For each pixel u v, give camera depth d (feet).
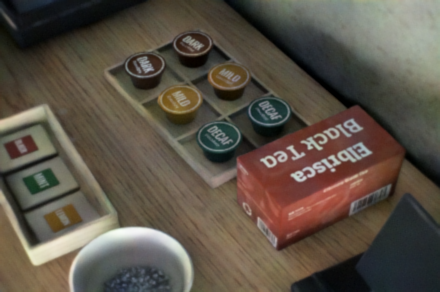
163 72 2.865
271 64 2.912
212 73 2.733
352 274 2.255
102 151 2.644
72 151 2.524
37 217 2.420
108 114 2.756
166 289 2.268
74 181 2.511
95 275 2.263
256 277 2.312
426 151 2.554
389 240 2.121
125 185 2.546
